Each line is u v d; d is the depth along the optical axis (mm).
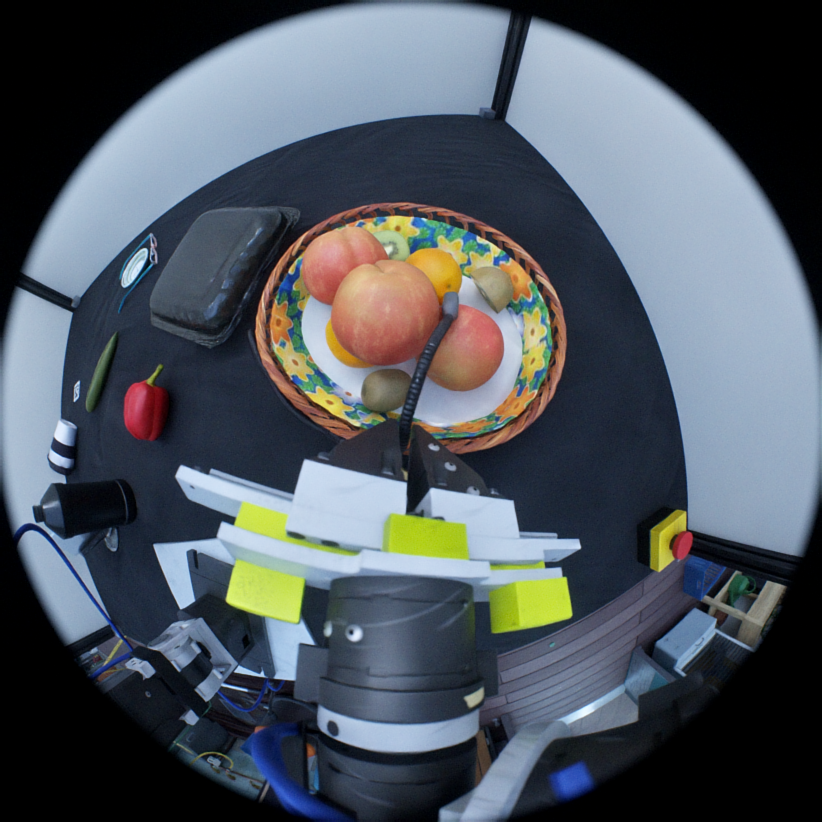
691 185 123
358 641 65
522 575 99
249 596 79
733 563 154
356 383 302
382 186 347
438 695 50
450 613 75
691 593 943
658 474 304
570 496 304
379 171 351
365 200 344
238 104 201
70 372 327
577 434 311
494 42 142
